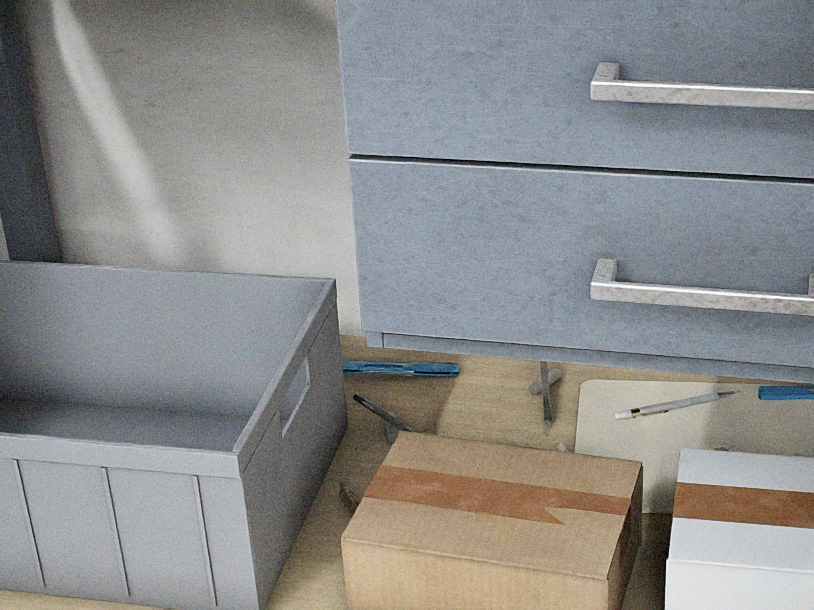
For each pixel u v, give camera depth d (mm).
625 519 1240
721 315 936
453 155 930
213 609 1298
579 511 1250
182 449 1221
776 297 882
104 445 1232
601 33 869
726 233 909
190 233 1805
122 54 1712
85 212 1829
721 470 1257
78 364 1579
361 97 926
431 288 980
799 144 871
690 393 1561
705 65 862
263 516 1284
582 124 899
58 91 1756
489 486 1288
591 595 1190
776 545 1166
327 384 1460
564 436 1509
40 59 1742
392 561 1236
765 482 1239
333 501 1434
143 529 1271
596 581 1182
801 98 820
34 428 1565
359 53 913
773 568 1144
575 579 1187
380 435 1529
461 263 965
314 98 1678
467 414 1554
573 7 865
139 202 1802
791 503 1211
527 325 975
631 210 918
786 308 883
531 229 941
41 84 1757
